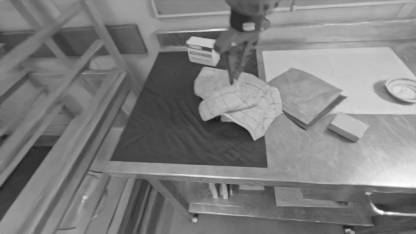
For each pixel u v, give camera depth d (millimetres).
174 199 754
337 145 436
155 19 702
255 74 617
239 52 385
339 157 418
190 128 505
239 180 416
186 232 1116
